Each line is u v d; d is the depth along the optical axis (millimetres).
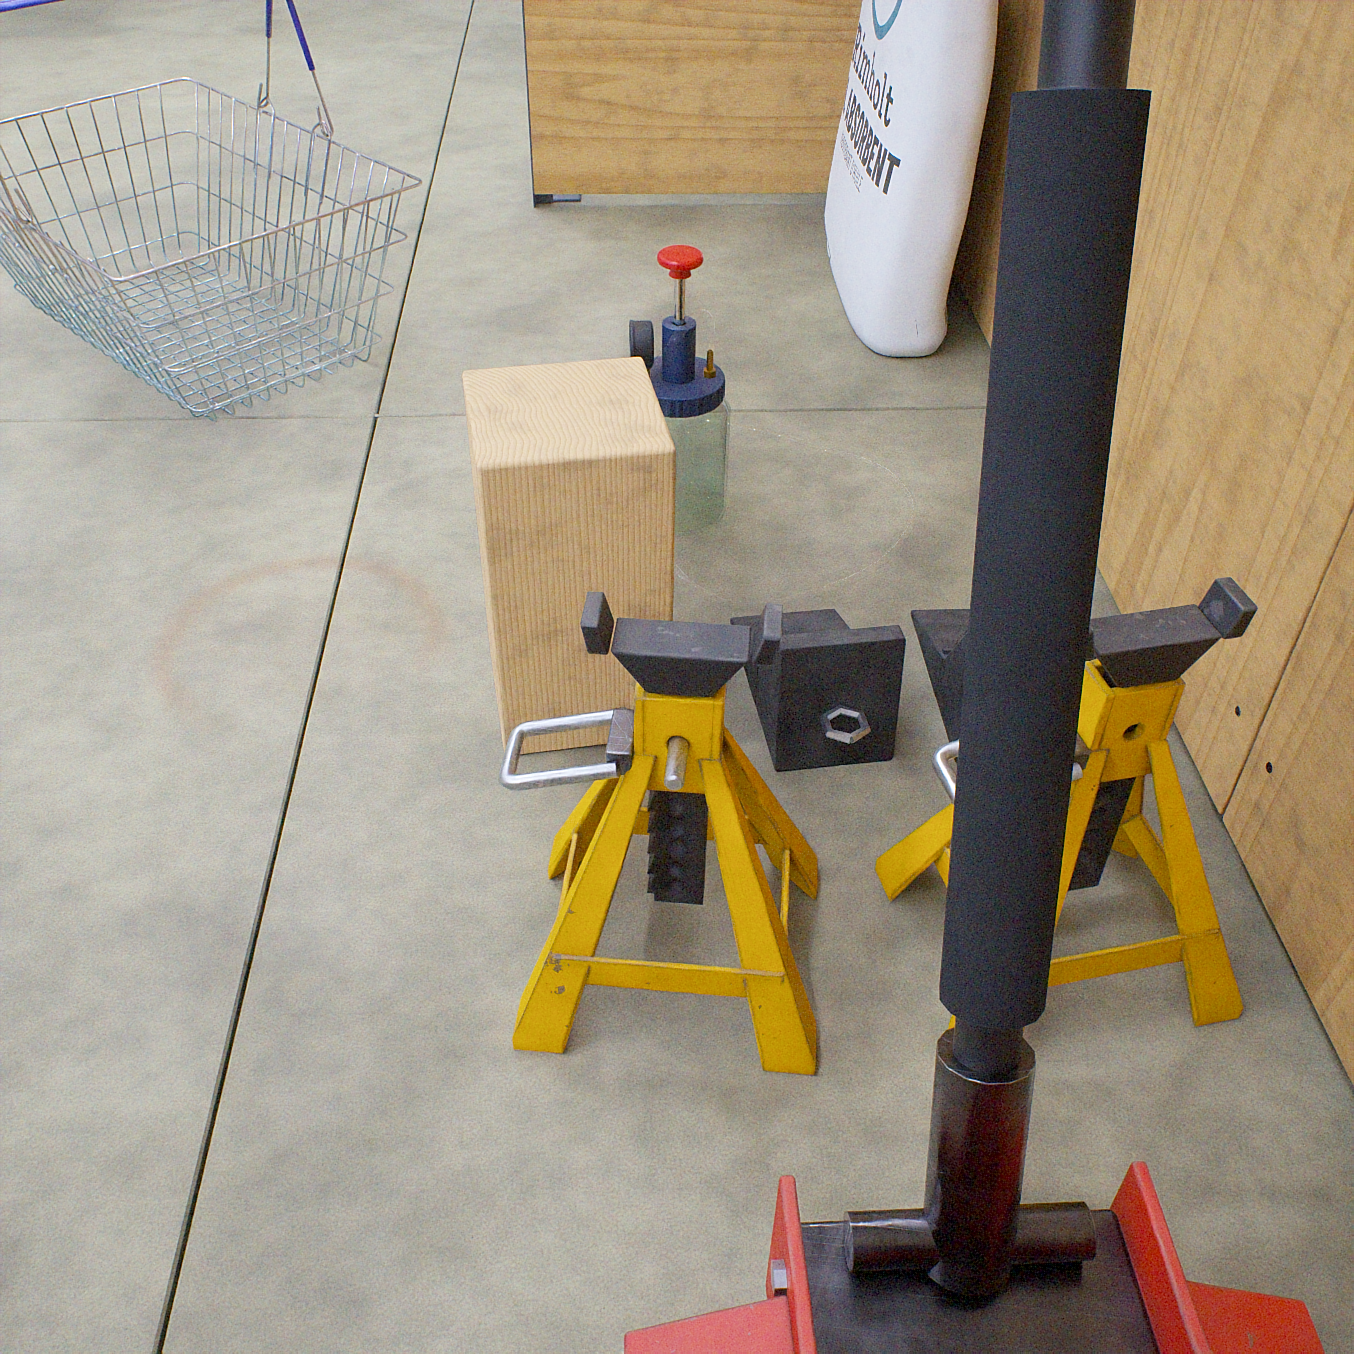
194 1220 787
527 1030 866
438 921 957
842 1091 858
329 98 2311
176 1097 848
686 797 821
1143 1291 651
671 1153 823
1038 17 1403
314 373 1567
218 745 1091
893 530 1339
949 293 1756
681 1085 859
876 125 1521
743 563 1292
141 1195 798
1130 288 1175
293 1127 833
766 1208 797
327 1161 816
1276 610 931
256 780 1061
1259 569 954
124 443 1443
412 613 1226
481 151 2127
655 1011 902
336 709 1126
